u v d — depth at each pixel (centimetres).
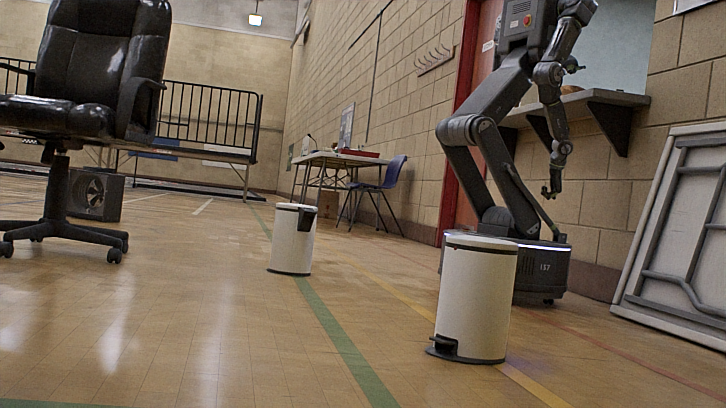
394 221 760.5
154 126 295.5
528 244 277.2
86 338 146.6
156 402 111.2
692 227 257.6
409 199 716.3
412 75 763.9
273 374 135.9
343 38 1355.6
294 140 2243.5
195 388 121.0
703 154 265.3
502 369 163.4
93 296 194.0
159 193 1196.0
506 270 168.1
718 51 271.8
